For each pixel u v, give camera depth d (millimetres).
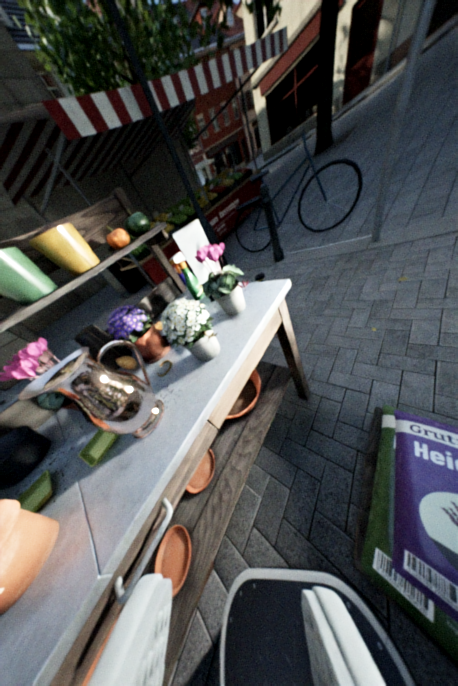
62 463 551
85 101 2131
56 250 595
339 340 1415
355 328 1428
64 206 4549
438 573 525
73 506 442
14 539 359
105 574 343
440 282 1410
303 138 2322
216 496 851
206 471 932
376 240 2046
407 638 675
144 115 2510
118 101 2319
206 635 824
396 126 1561
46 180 4175
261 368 1223
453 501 563
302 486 951
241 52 3494
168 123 5438
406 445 662
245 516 969
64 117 2033
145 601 57
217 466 931
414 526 566
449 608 519
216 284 601
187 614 690
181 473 475
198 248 702
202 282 781
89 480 469
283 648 589
